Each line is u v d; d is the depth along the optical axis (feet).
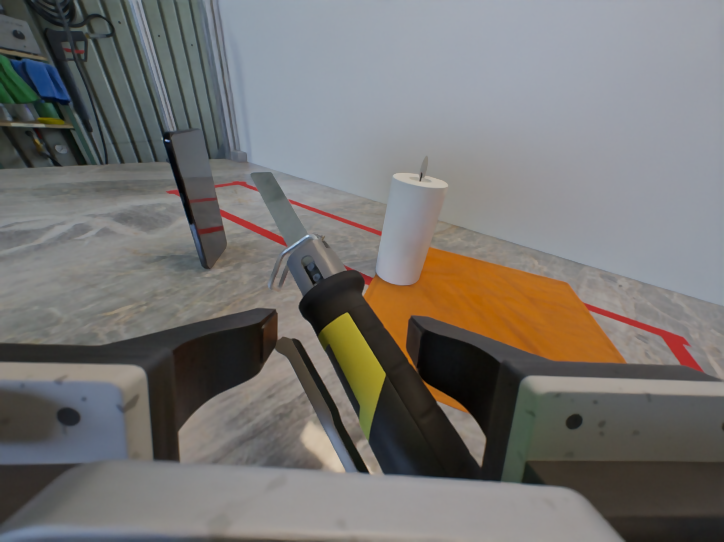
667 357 1.019
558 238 1.742
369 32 1.814
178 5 5.978
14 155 4.866
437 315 1.047
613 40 1.265
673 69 1.211
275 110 2.556
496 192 1.821
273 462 0.549
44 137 5.080
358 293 0.352
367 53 1.879
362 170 2.323
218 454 0.549
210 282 1.042
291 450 0.573
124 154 6.165
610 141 1.417
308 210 1.931
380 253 1.191
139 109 6.106
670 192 1.382
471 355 0.262
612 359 0.963
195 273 1.080
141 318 0.837
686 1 1.120
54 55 4.706
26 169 1.872
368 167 2.277
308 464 0.554
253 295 1.008
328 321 0.322
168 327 0.820
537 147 1.593
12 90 4.031
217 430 0.587
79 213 1.402
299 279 0.371
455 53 1.609
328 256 0.375
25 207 1.378
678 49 1.181
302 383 0.326
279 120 2.584
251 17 2.256
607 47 1.284
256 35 2.306
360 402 0.281
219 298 0.967
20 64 4.036
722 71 1.147
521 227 1.833
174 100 6.582
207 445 0.560
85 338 0.747
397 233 1.059
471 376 0.262
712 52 1.140
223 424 0.600
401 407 0.266
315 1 1.917
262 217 1.696
